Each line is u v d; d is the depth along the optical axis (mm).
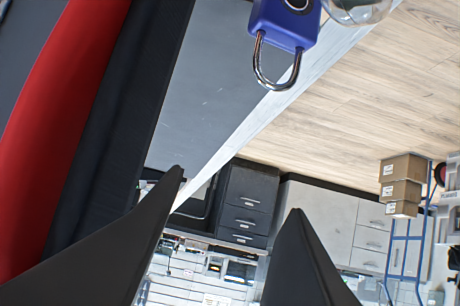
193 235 3566
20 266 112
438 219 2453
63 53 115
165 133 696
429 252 4077
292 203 3865
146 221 70
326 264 80
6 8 131
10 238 107
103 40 129
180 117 594
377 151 2864
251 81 426
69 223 112
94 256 57
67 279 50
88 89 129
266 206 3780
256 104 484
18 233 110
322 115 2465
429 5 1292
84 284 51
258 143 3325
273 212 4170
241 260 3662
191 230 3611
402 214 2687
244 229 3691
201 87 470
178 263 4068
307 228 91
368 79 1902
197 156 810
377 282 4370
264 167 3943
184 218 4127
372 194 4146
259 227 3724
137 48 125
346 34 309
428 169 2754
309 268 79
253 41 347
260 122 550
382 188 2929
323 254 83
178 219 4112
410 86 1862
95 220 119
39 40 122
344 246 3886
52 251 111
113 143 121
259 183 3812
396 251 3995
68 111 123
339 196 3984
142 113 135
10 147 107
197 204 4185
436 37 1450
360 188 4045
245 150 3614
